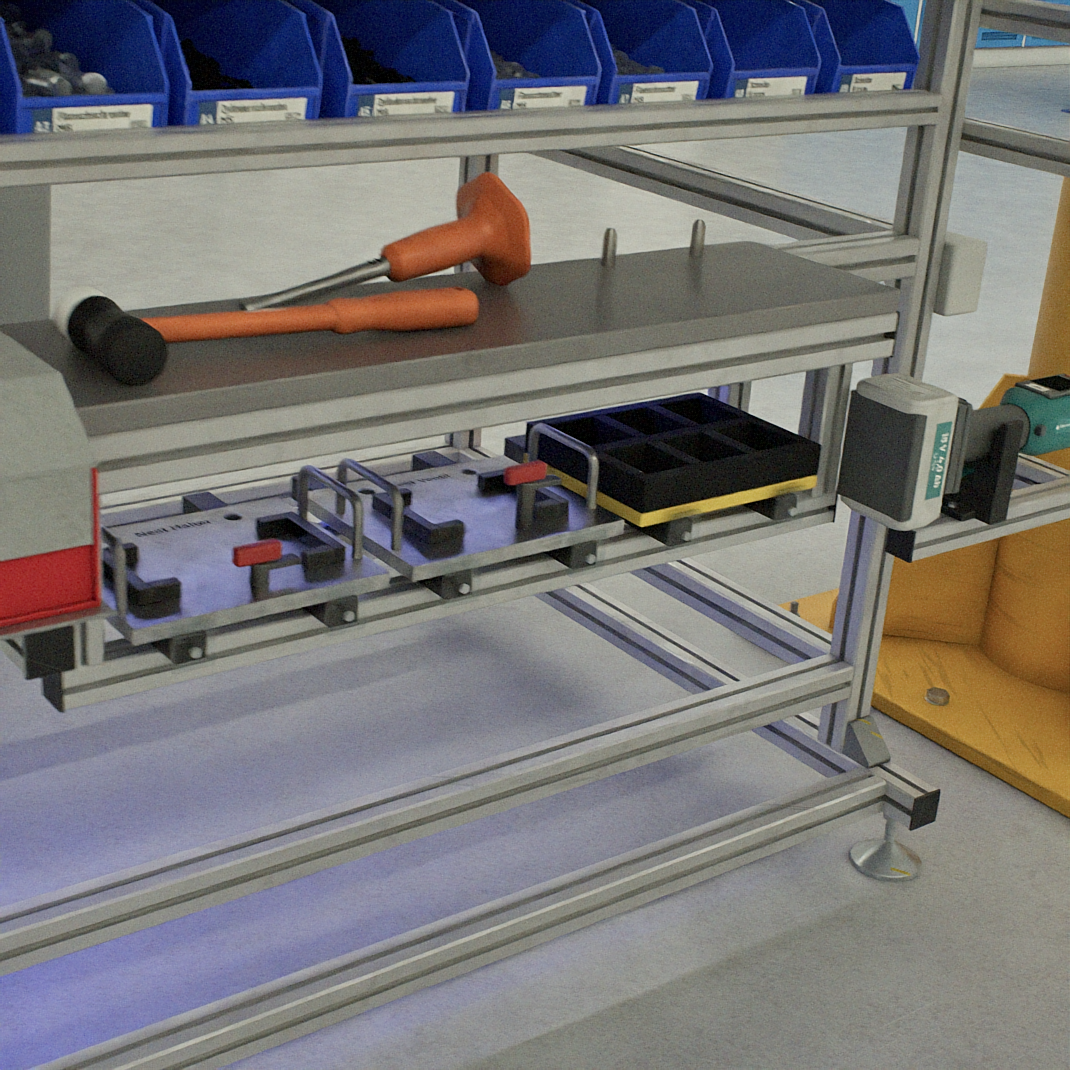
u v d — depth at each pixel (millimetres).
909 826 1944
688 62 1601
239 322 1201
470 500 1432
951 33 1714
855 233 1856
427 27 1461
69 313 1168
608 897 1739
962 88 1748
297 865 1576
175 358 1189
